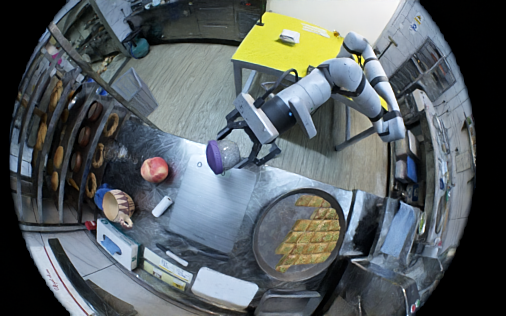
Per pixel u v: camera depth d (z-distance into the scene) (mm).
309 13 795
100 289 83
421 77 569
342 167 1314
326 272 390
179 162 467
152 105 1437
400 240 295
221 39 1671
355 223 412
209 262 387
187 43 1814
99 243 323
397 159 1149
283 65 711
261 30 815
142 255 381
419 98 721
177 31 1527
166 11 1124
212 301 341
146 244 394
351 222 415
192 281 364
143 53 1706
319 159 1338
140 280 322
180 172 459
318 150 1360
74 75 193
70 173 374
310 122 229
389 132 294
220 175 432
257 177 454
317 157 1343
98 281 166
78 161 365
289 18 897
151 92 1571
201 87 1554
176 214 403
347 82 216
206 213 405
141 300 224
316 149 1363
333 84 265
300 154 1352
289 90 253
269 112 261
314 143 1378
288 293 307
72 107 267
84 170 373
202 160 443
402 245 285
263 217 418
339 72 213
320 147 1368
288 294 300
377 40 623
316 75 236
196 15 1229
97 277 179
